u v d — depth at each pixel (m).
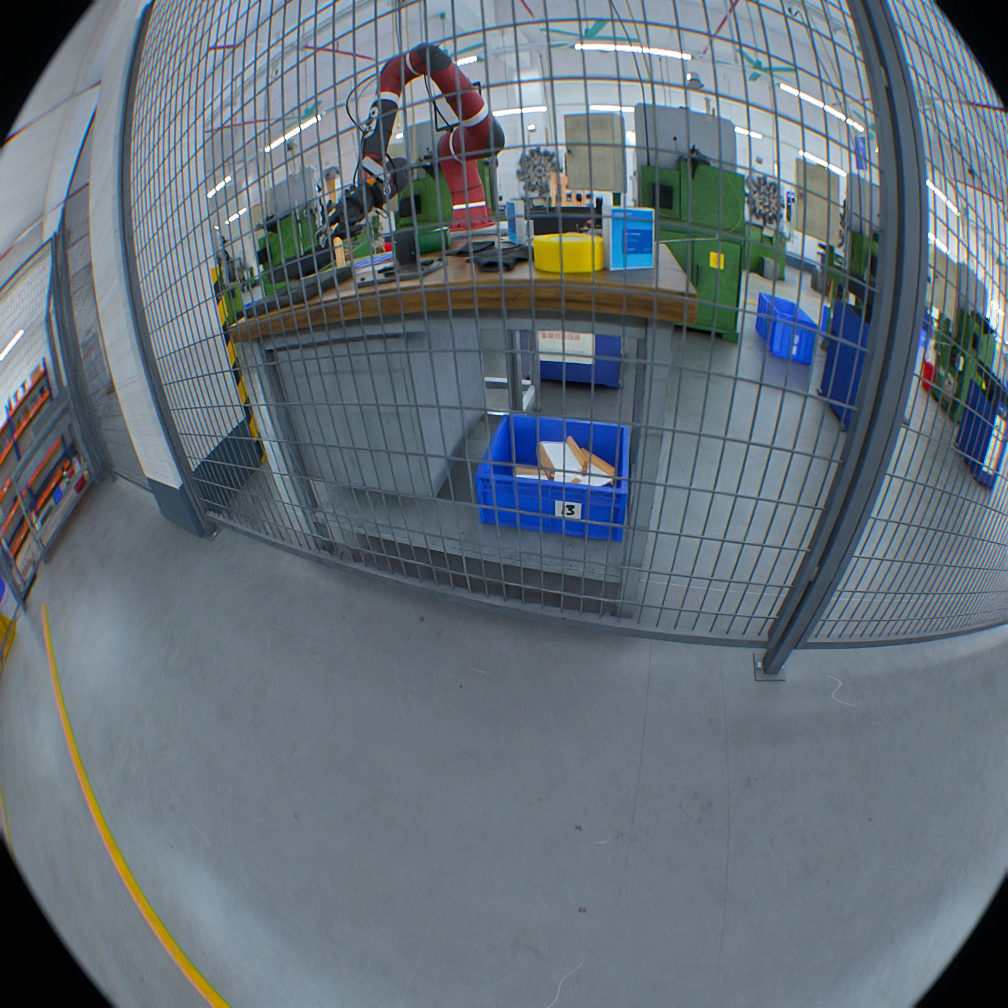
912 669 0.679
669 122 2.092
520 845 0.681
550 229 1.697
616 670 0.986
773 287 0.460
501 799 0.765
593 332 0.601
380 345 0.870
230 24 1.458
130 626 1.046
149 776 0.610
